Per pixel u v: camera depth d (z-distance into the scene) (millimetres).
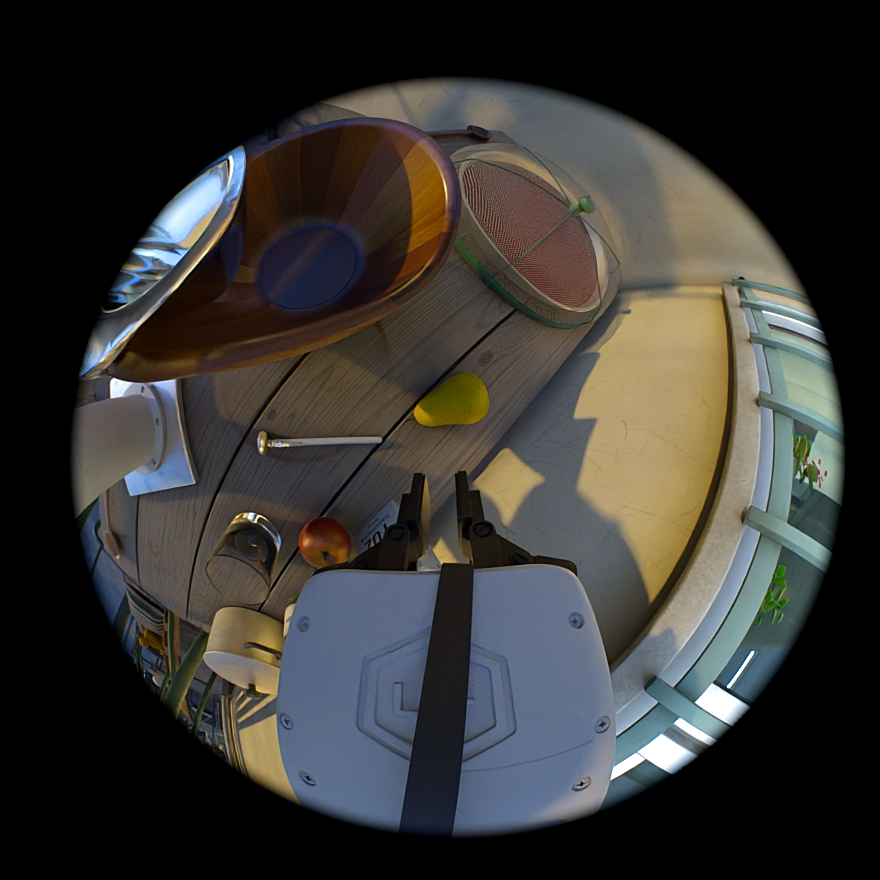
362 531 296
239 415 185
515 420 369
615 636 122
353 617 51
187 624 538
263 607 249
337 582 60
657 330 284
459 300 263
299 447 232
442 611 52
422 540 112
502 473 345
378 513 303
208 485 178
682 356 220
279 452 221
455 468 343
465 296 264
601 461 243
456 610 53
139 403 72
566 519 231
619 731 50
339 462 261
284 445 206
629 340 324
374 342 237
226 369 53
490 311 288
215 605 196
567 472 268
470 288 263
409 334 252
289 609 243
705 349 189
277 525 240
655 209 154
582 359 388
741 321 109
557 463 288
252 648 169
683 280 266
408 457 303
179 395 126
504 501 308
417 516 104
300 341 69
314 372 216
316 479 253
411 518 101
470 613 52
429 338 265
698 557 92
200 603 176
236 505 204
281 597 263
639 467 203
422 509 110
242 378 175
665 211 138
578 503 233
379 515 298
